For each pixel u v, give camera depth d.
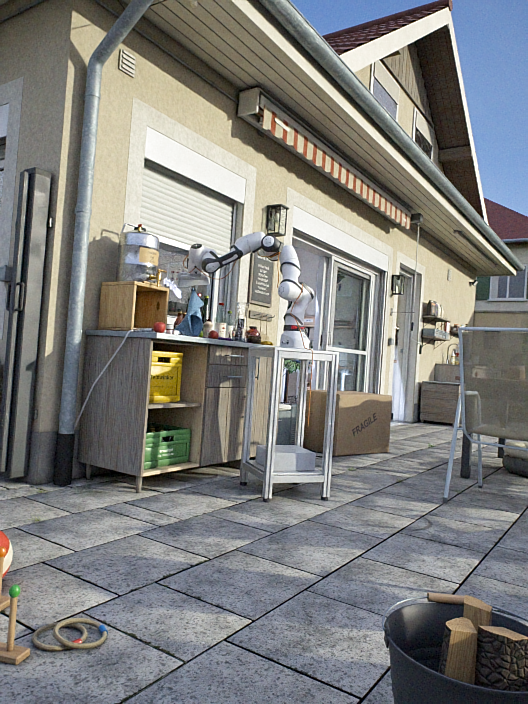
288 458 3.073
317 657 1.420
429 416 8.121
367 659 1.427
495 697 0.837
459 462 4.752
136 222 3.491
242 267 4.449
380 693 1.282
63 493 2.839
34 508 2.545
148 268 3.187
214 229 4.273
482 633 0.943
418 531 2.607
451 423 8.488
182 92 3.785
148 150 3.551
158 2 3.112
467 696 0.850
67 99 3.036
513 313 10.513
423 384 8.198
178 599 1.701
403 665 0.931
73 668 1.295
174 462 3.182
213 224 4.268
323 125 4.852
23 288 2.902
